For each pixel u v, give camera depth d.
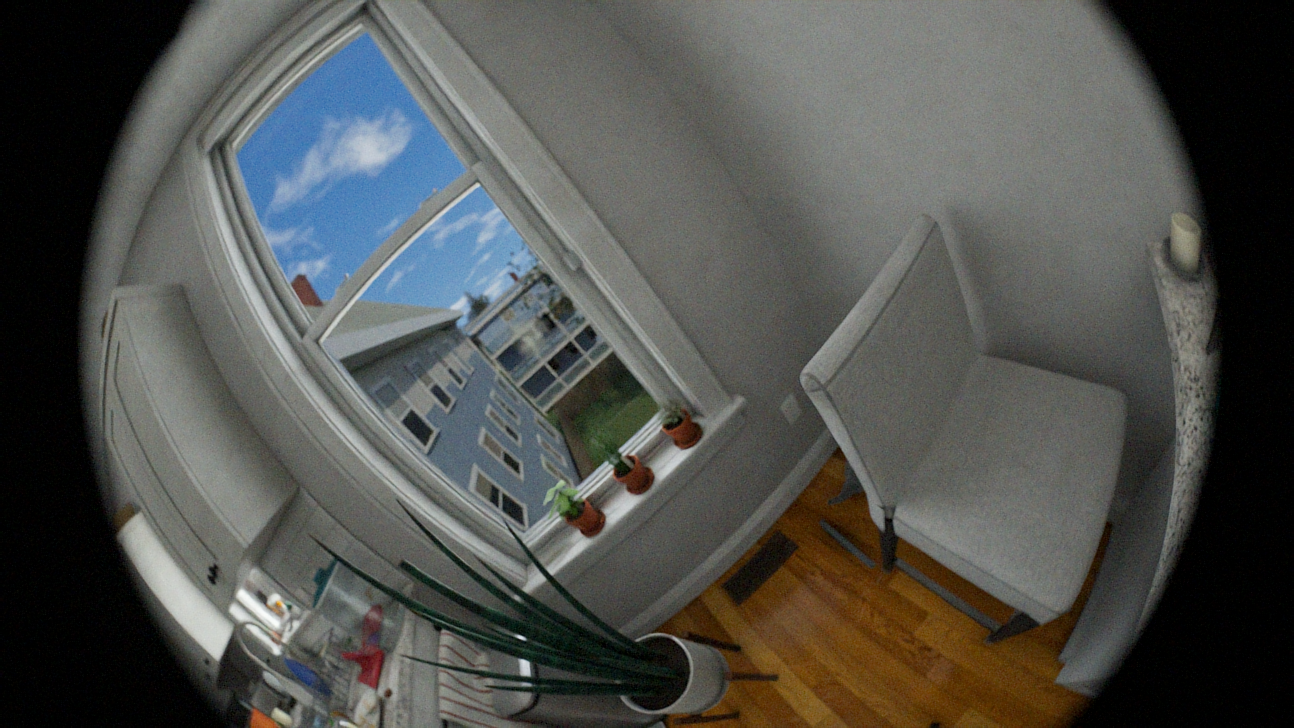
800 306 1.083
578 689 0.363
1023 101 0.173
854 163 0.566
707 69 0.648
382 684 0.315
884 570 0.727
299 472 0.526
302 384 0.529
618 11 0.633
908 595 0.613
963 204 0.408
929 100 0.328
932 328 0.433
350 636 0.542
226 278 0.360
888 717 0.314
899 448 0.422
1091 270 0.195
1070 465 0.196
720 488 1.058
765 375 1.059
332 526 0.565
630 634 1.009
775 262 1.015
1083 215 0.173
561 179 0.713
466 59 0.554
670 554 1.025
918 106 0.355
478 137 0.693
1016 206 0.303
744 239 0.958
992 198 0.342
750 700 0.611
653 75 0.773
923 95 0.330
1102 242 0.151
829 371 0.380
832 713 0.432
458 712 0.340
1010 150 0.253
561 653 0.483
